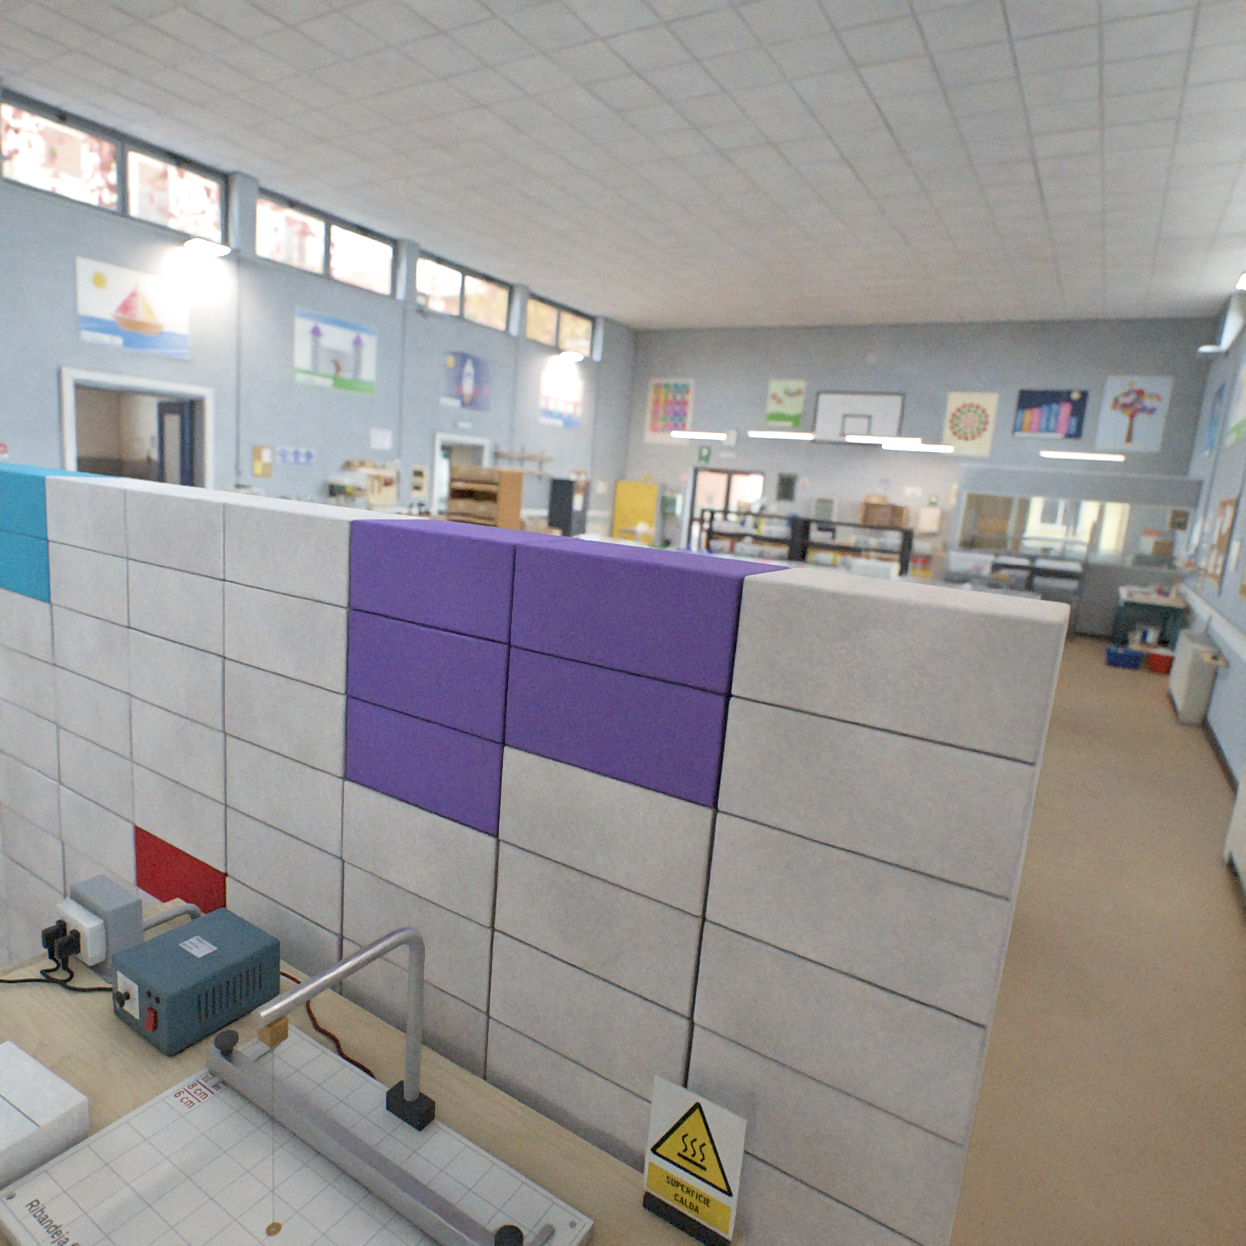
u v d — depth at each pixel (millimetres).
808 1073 1009
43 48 7448
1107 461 14542
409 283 13161
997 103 7033
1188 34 5776
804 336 17190
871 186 9172
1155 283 11905
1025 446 15213
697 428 18734
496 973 1283
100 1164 1019
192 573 1617
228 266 10533
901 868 924
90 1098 1147
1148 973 3267
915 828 908
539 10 6208
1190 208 8966
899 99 7118
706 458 18693
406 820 1351
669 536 19428
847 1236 1008
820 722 953
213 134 9241
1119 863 4299
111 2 6564
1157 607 10085
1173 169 8017
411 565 1286
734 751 1016
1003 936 870
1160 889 4030
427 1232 960
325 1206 990
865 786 933
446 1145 1096
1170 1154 2329
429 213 11575
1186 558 10825
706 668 1024
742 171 9080
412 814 1341
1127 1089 2586
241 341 10858
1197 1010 3041
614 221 11239
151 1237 931
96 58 7572
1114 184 8513
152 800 1787
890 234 10780
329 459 12389
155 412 18455
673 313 17049
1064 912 3718
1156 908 3827
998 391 15352
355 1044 1301
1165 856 4437
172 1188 995
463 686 1251
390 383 13165
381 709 1360
